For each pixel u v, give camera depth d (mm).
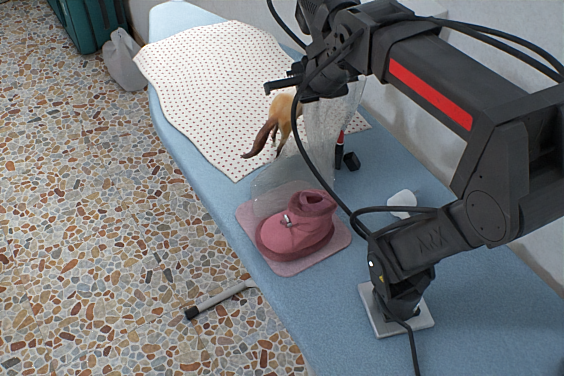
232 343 1726
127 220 2020
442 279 866
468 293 851
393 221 936
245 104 1115
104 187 2117
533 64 504
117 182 2134
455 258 891
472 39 869
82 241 1959
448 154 1027
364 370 772
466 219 555
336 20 638
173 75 1169
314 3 682
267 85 776
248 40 1251
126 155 2224
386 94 1120
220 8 1675
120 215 2034
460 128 515
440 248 616
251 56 1215
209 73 1176
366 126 1079
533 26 765
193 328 1756
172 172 2171
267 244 874
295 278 863
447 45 557
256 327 1762
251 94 1135
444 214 571
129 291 1836
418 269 715
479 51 866
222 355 1701
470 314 829
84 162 2197
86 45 2568
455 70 522
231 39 1253
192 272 1886
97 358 1689
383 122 1168
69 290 1835
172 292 1836
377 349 792
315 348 791
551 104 461
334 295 846
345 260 886
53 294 1825
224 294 1807
